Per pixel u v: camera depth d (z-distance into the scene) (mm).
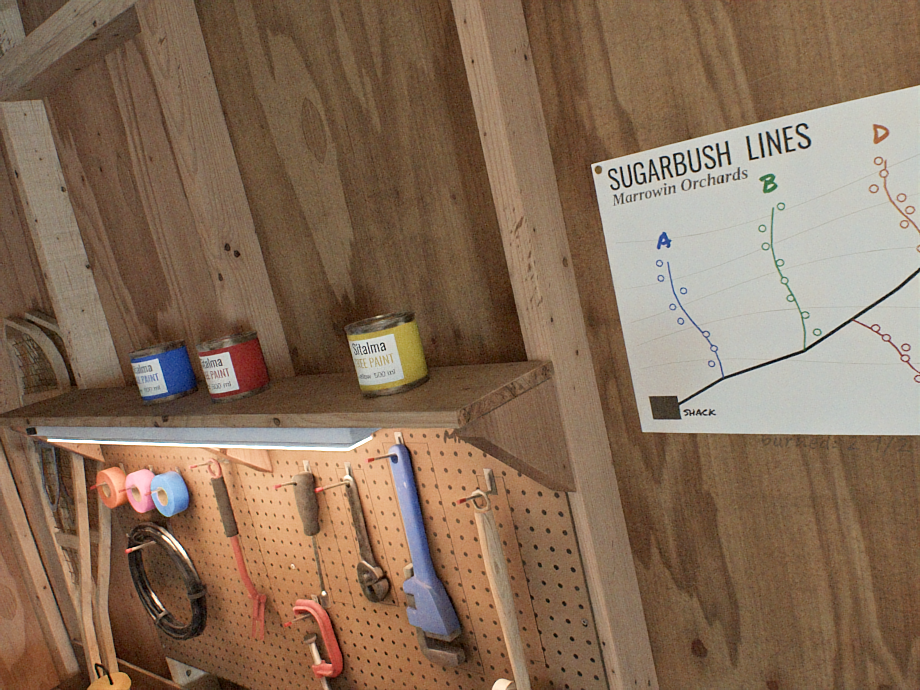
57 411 1410
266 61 1190
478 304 1068
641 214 885
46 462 1962
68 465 1956
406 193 1093
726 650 978
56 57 1389
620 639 986
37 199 1617
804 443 846
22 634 2164
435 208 1068
